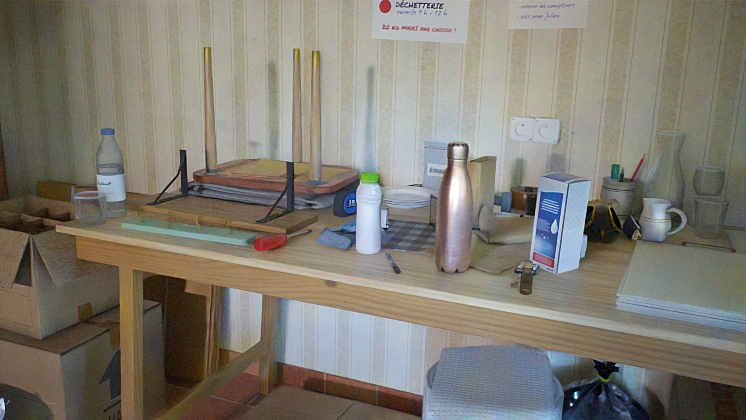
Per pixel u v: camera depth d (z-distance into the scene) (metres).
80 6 2.502
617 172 1.800
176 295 2.458
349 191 1.758
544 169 1.952
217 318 2.449
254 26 2.230
